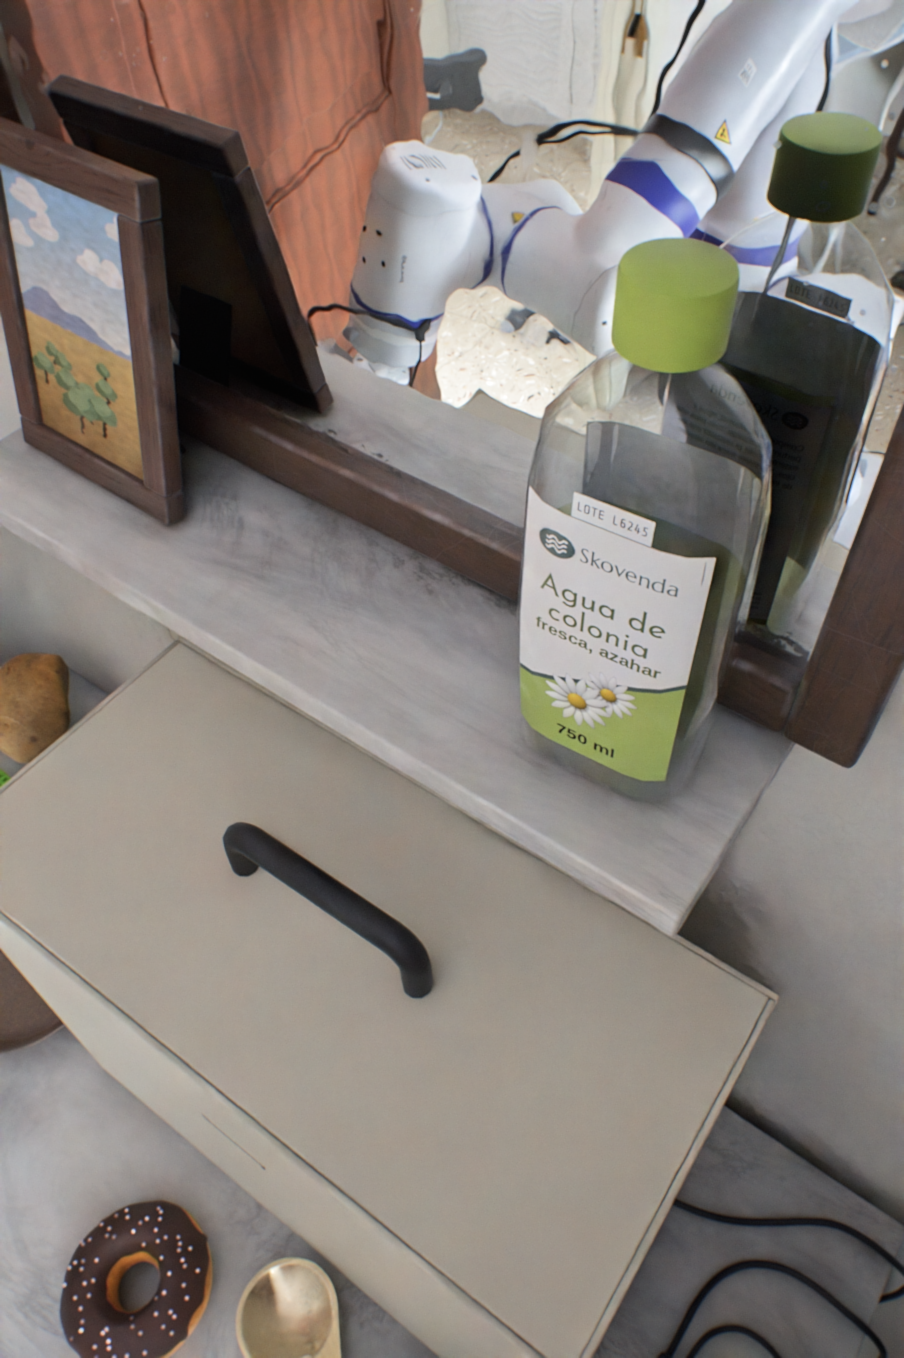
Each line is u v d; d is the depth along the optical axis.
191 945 0.526
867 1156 0.748
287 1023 0.500
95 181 0.468
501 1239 0.438
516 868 0.555
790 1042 0.706
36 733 0.967
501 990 0.510
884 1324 0.950
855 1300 0.716
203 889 0.547
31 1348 0.699
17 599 1.109
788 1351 0.697
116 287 0.503
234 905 0.541
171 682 0.641
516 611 0.529
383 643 0.515
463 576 0.546
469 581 0.543
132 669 1.030
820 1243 0.739
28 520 0.576
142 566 0.552
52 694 0.986
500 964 0.519
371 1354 0.696
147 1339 0.669
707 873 0.431
